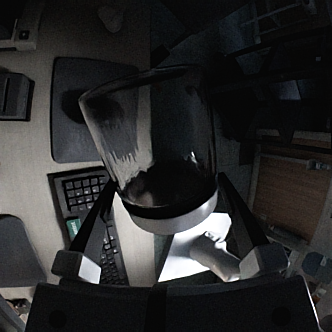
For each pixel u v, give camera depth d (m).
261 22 1.374
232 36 1.365
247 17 1.418
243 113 1.406
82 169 0.333
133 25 0.296
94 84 0.296
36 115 0.256
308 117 3.231
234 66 1.218
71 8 0.216
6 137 0.233
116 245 0.404
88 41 0.263
